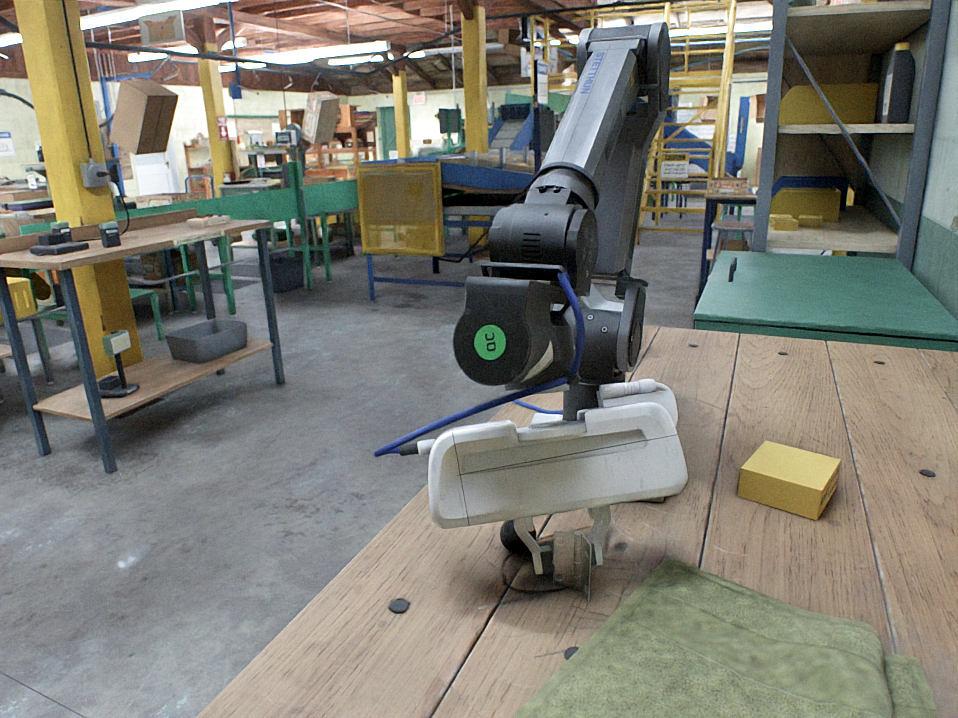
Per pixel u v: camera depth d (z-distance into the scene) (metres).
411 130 16.332
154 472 2.616
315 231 6.709
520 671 0.435
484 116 6.840
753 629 0.455
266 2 7.834
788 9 1.778
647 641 0.449
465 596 0.510
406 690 0.422
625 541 0.572
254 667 0.444
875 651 0.408
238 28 8.344
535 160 4.382
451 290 5.588
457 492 0.491
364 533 2.170
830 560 0.533
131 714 1.474
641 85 0.621
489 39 13.315
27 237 2.653
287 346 4.204
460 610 0.495
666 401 0.512
